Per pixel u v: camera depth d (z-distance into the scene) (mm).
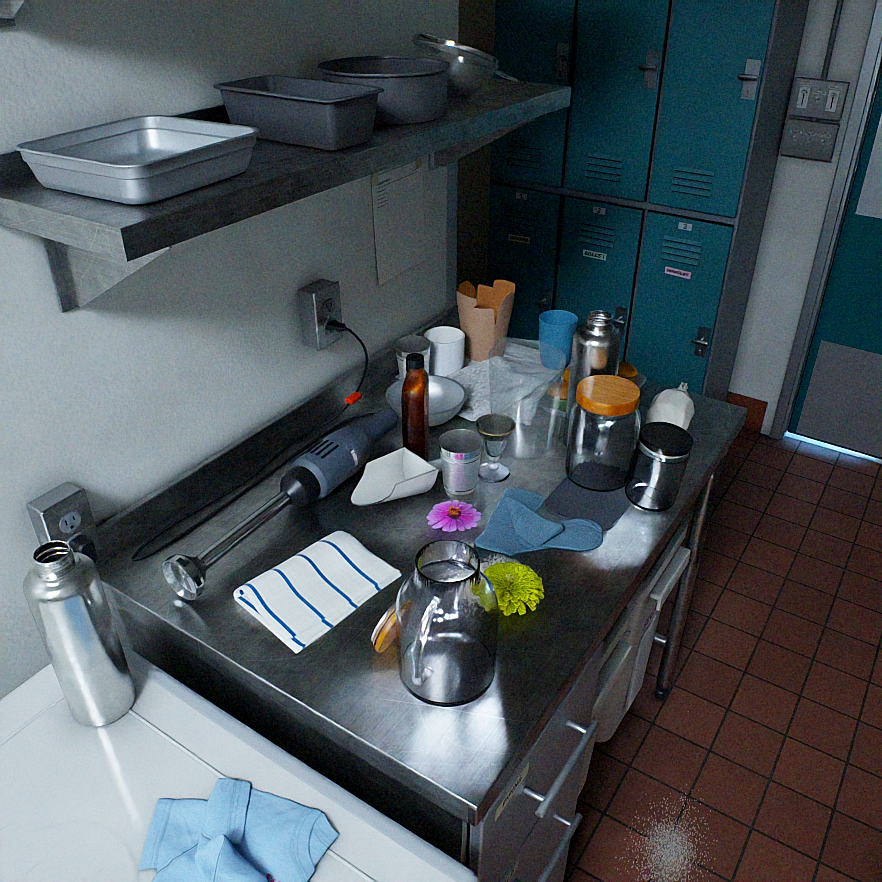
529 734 985
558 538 1284
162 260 1184
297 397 1549
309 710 1015
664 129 2506
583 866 1740
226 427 1409
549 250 2935
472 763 944
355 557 1235
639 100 2508
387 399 1562
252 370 1421
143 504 1273
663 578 1658
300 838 889
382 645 1056
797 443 3181
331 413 1624
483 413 1582
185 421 1322
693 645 2285
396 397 1617
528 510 1318
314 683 1045
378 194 1564
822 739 2011
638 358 2932
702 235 2593
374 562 1235
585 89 2588
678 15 2329
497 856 1040
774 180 2780
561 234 2896
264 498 1384
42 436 1103
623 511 1345
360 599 1168
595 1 2442
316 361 1565
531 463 1473
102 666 986
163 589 1193
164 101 1102
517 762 977
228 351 1357
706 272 2642
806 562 2582
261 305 1390
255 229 1323
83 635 948
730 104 2363
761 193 2683
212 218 897
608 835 1801
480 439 1356
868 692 2135
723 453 1551
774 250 2889
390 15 1435
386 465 1388
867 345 2891
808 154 2646
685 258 2660
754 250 2858
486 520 1333
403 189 1627
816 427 3140
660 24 2369
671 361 2862
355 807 937
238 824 907
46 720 1039
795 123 2625
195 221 878
